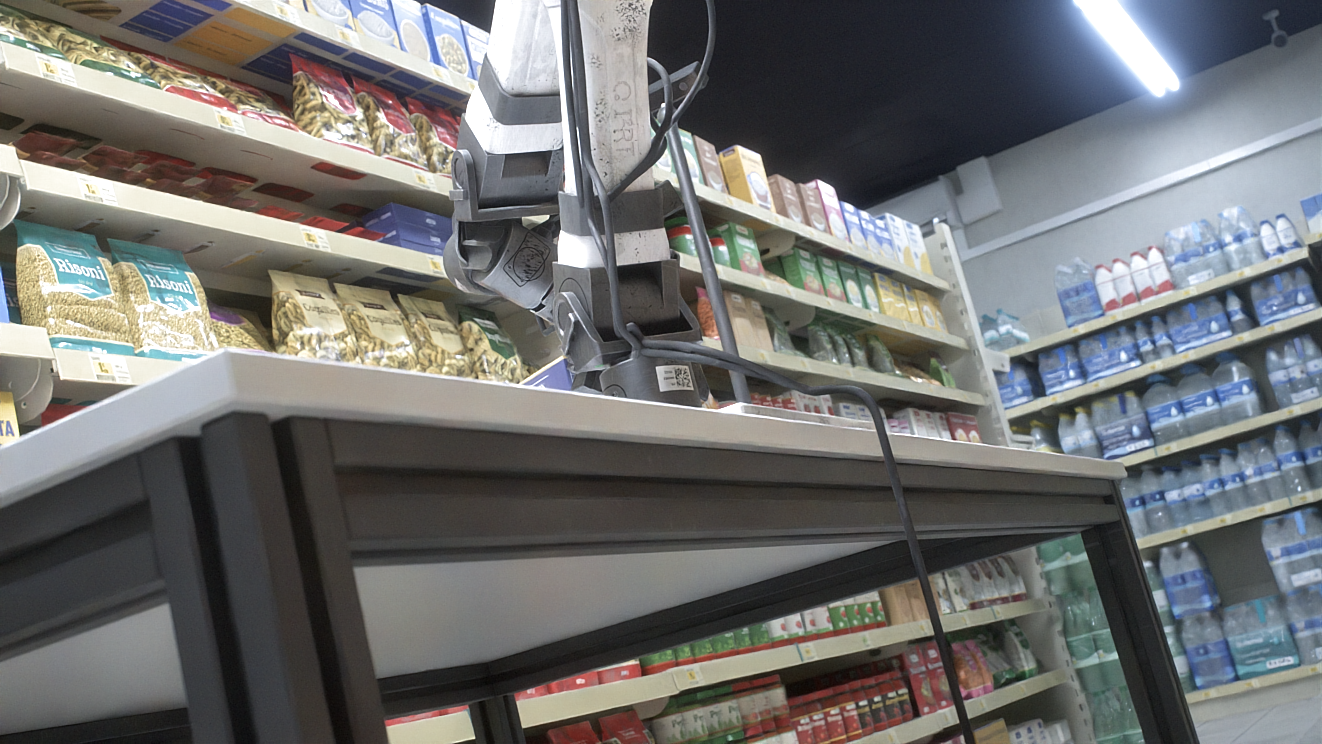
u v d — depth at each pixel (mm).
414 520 600
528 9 1118
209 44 2658
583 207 1043
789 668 4298
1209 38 7286
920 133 7568
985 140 7927
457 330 2816
